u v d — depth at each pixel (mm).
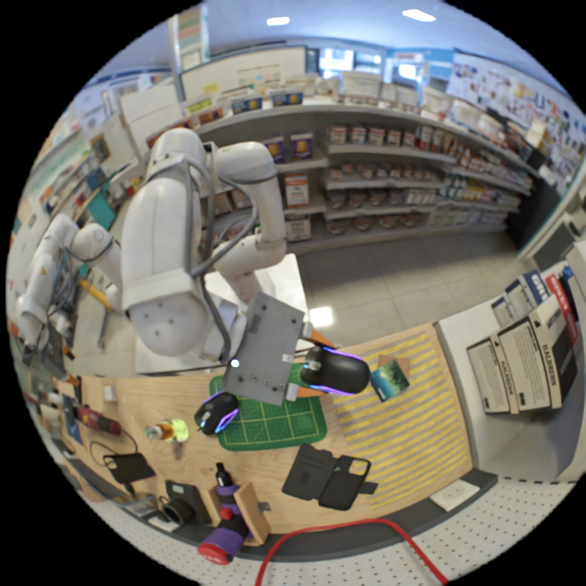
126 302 96
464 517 106
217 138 845
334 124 841
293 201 1193
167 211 117
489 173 1146
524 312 331
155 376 553
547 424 179
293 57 1063
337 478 269
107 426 196
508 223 1924
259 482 259
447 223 1717
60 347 124
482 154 1048
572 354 142
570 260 99
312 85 770
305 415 340
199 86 1042
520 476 107
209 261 137
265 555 95
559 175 1391
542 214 1259
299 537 168
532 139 717
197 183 178
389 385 365
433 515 149
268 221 329
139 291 102
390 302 1470
